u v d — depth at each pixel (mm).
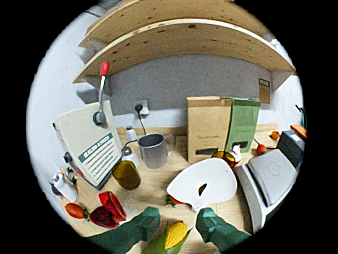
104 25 156
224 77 358
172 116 512
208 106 227
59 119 93
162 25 129
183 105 473
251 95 339
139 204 165
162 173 279
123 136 607
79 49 239
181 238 52
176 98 467
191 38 199
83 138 171
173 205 150
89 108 194
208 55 331
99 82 420
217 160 164
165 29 149
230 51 231
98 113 215
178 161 329
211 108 228
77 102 394
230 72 335
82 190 153
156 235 76
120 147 341
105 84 476
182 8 140
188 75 404
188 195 146
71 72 272
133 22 232
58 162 198
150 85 468
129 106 548
